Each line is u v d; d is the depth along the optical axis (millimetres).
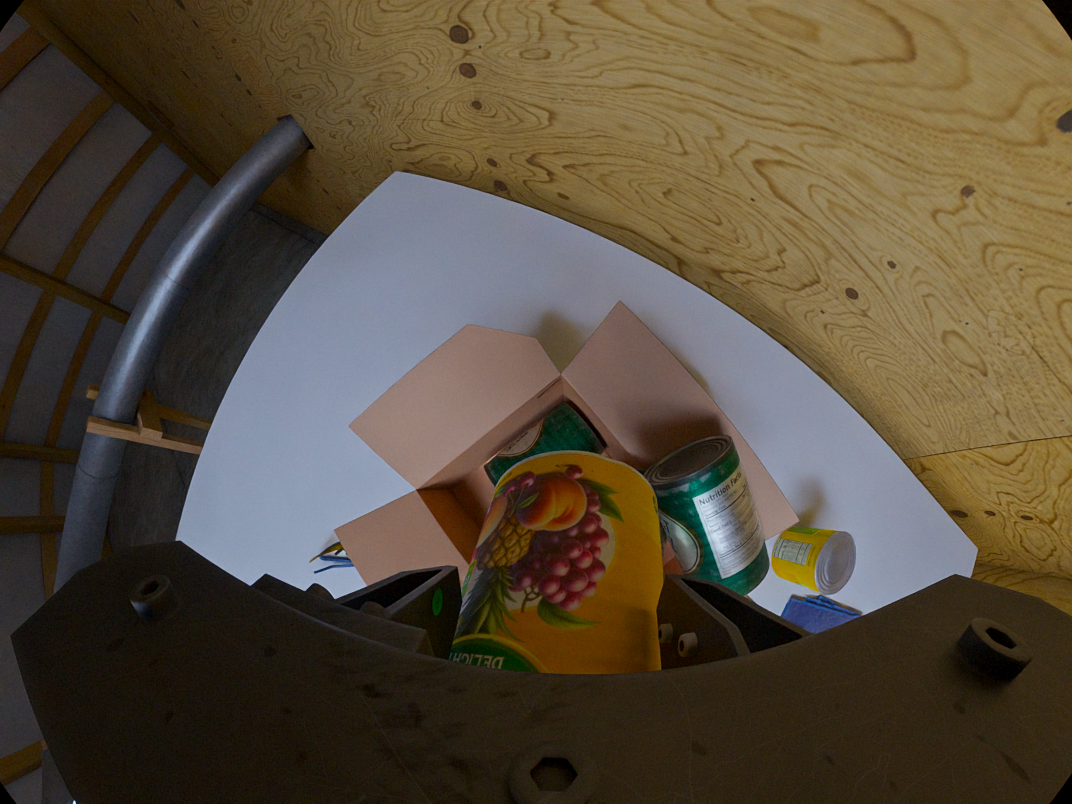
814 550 249
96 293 1432
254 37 246
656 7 124
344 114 470
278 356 494
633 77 212
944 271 130
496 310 453
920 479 325
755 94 155
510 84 291
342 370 464
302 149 654
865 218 172
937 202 100
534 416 378
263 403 475
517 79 279
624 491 115
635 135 289
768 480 209
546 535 96
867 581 284
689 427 245
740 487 184
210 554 421
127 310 1901
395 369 451
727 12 100
